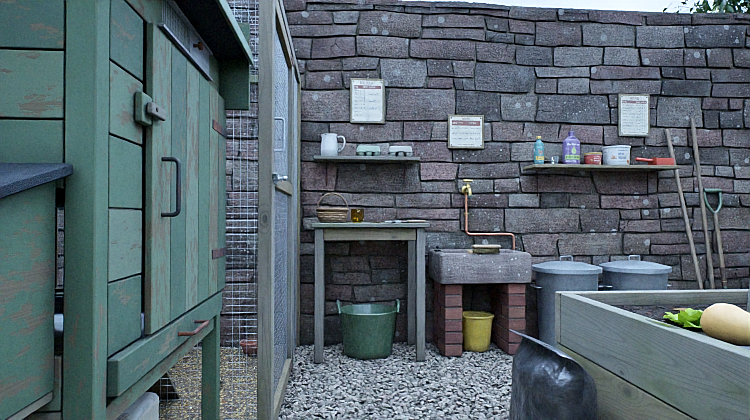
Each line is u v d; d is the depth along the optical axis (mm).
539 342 1485
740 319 1134
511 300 2981
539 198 3418
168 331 1108
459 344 2955
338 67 3293
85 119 803
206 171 1436
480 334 3038
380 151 3304
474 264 2933
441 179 3351
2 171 708
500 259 2947
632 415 1360
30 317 730
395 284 3295
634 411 1351
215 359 1643
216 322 1647
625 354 1393
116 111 881
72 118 801
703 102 3513
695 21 3510
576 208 3440
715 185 3509
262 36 1749
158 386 2147
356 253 3292
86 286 800
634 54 3471
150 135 1010
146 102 975
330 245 3271
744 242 3532
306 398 2276
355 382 2526
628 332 1379
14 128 793
